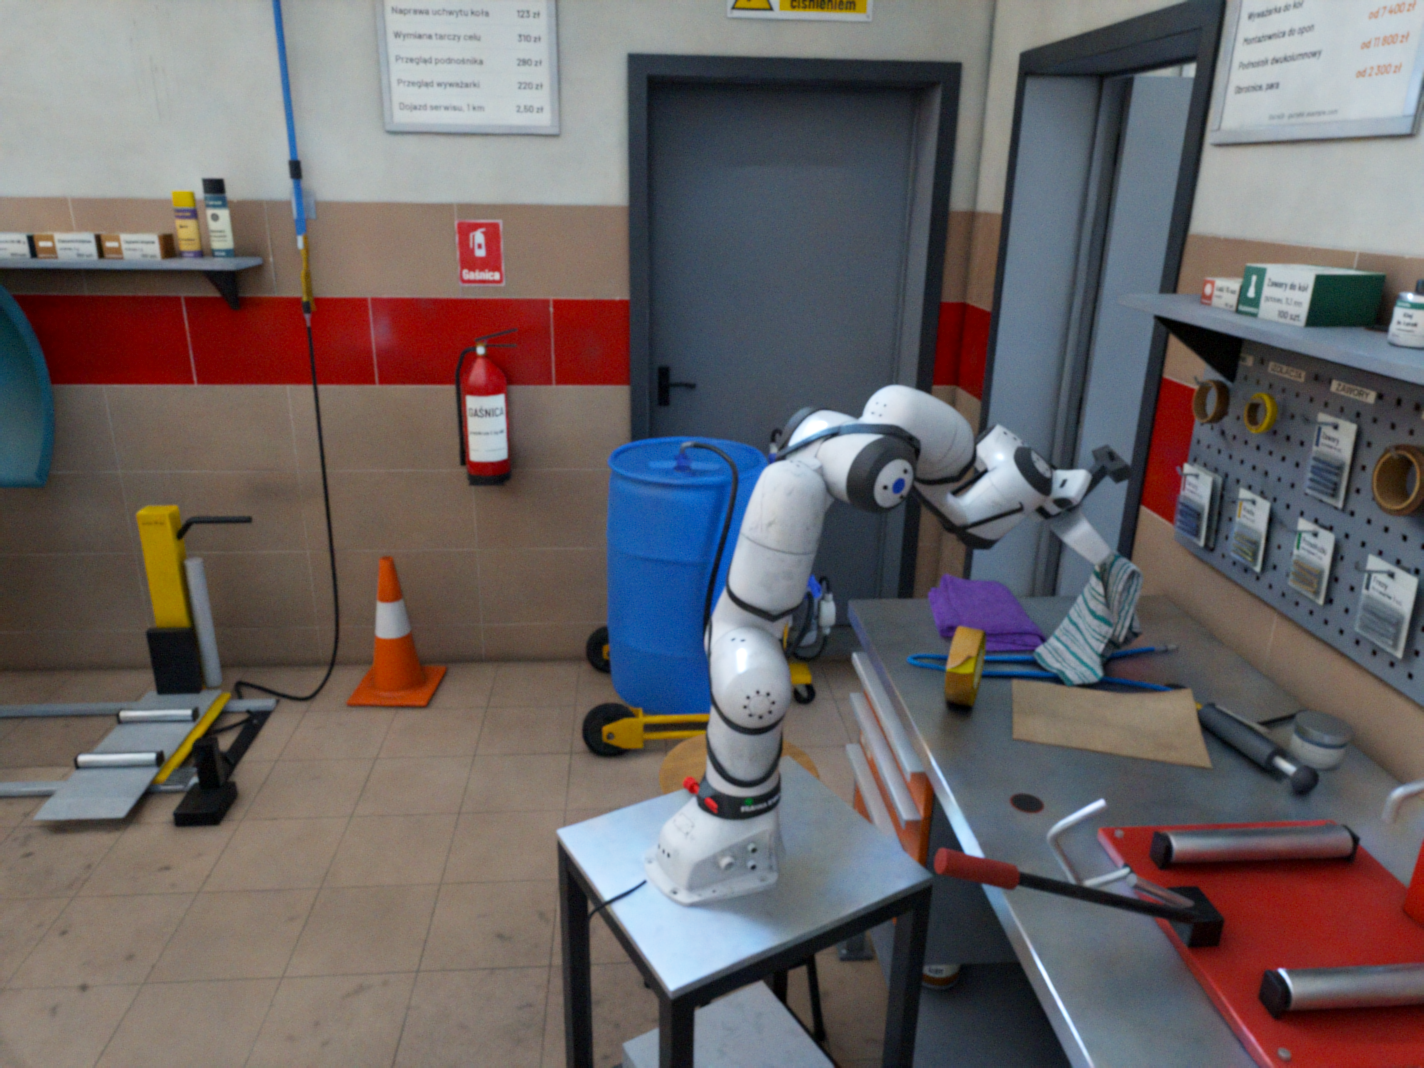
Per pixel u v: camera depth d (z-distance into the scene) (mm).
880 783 1999
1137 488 2281
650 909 1439
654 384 3738
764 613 1389
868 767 2092
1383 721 1551
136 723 3206
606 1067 2074
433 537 3602
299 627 3678
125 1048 2099
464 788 3004
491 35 3076
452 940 2409
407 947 2385
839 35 3156
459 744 3234
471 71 3105
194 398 3375
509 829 2820
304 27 3036
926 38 3178
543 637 3765
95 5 2976
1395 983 1053
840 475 1340
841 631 4088
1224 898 1233
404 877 2621
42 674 3632
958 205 3358
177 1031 2142
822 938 1428
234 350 3333
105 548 3524
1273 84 1796
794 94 3440
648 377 3697
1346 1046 1024
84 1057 2076
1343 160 1632
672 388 3748
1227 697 1758
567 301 3361
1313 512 1684
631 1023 2182
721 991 1350
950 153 3289
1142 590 2278
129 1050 2094
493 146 3188
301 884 2589
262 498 3507
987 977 2047
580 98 3160
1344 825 1312
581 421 3501
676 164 3486
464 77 3109
